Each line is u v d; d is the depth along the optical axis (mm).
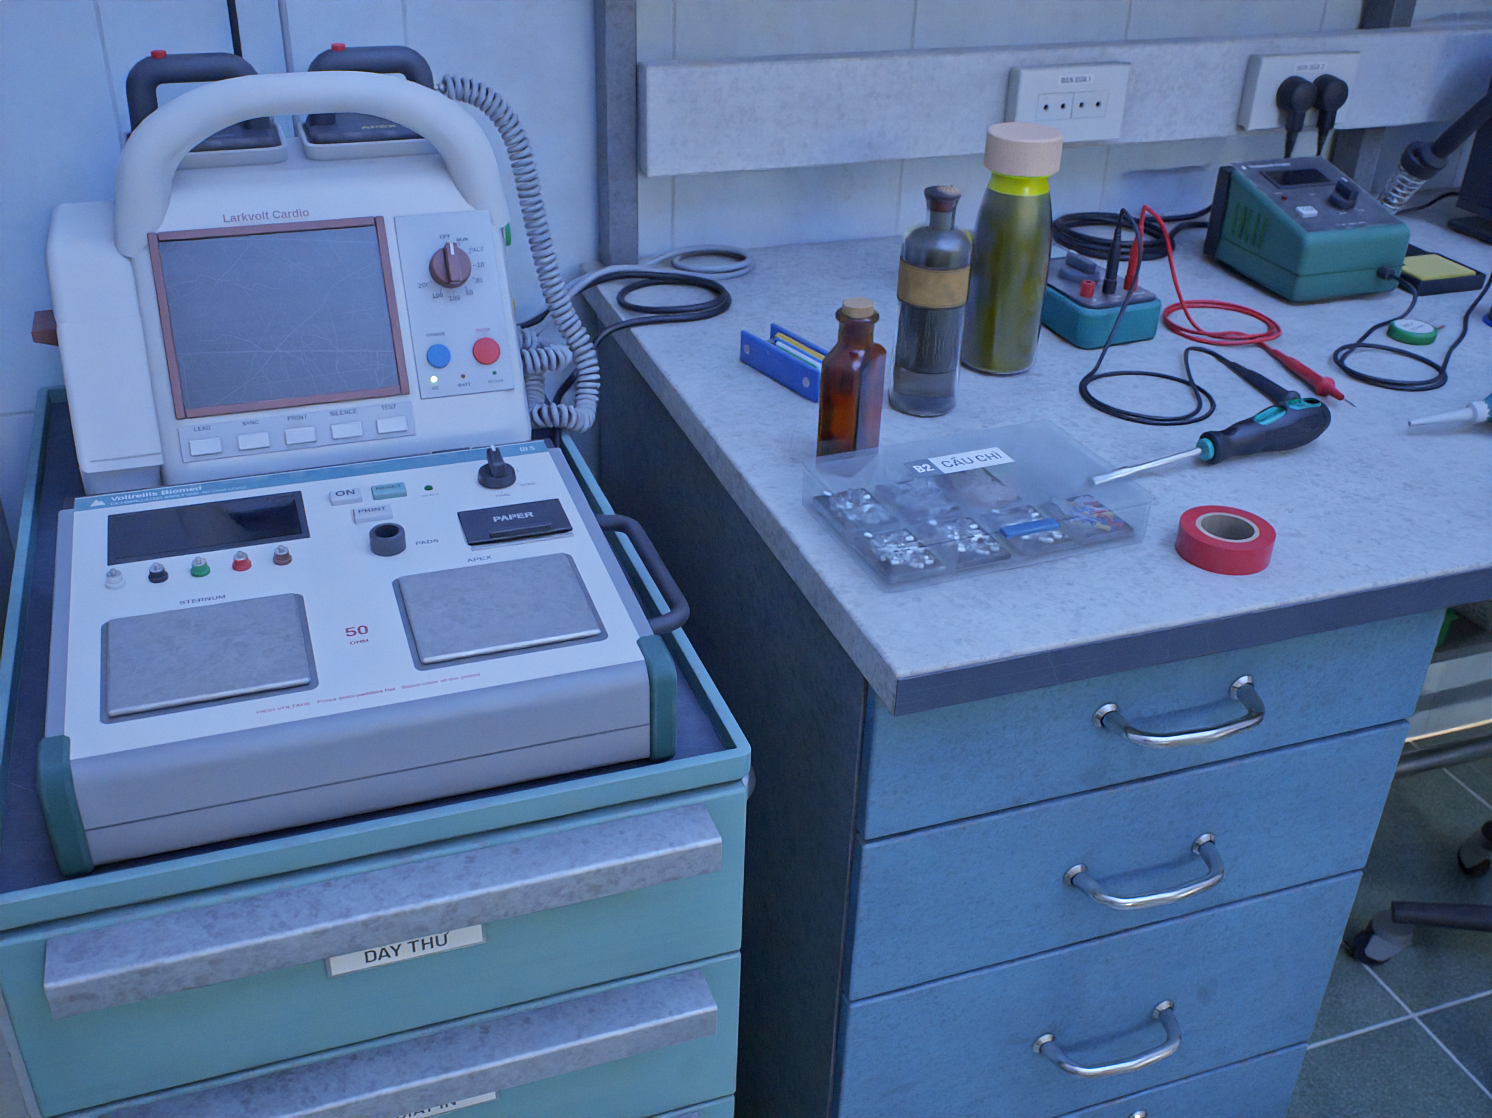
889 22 1444
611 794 835
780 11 1401
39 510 1112
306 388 1072
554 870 805
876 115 1401
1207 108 1524
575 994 901
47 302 1303
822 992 1091
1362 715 1083
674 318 1307
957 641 874
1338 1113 1681
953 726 943
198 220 1050
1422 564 971
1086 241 1504
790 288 1400
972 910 1039
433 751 801
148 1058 810
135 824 759
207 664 803
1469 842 2001
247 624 836
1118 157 1609
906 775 950
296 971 816
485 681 810
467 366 1108
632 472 1407
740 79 1338
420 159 1121
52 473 1162
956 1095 1141
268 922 765
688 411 1163
